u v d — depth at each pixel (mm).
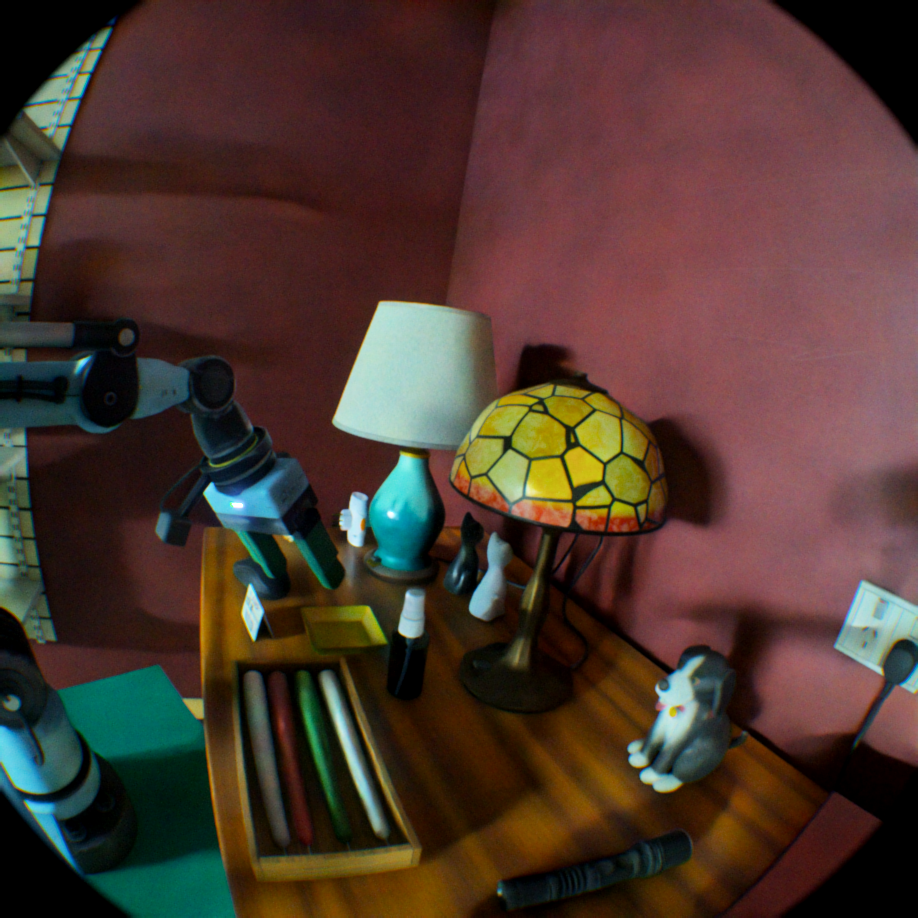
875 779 273
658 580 606
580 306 763
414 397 599
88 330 238
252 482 403
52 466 898
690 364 569
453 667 531
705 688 336
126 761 399
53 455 894
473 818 321
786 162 399
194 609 1142
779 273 439
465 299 1125
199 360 356
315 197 1014
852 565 363
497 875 264
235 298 1008
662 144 573
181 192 877
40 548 916
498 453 403
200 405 360
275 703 388
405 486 697
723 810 317
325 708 420
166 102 778
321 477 1206
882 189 295
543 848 292
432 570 737
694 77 490
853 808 203
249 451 395
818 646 385
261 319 1047
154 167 826
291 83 891
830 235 370
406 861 261
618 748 414
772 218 435
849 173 327
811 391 416
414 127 1051
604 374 715
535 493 378
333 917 209
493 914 228
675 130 545
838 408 386
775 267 443
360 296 1129
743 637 476
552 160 815
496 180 1003
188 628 1145
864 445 358
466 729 431
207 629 506
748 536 486
